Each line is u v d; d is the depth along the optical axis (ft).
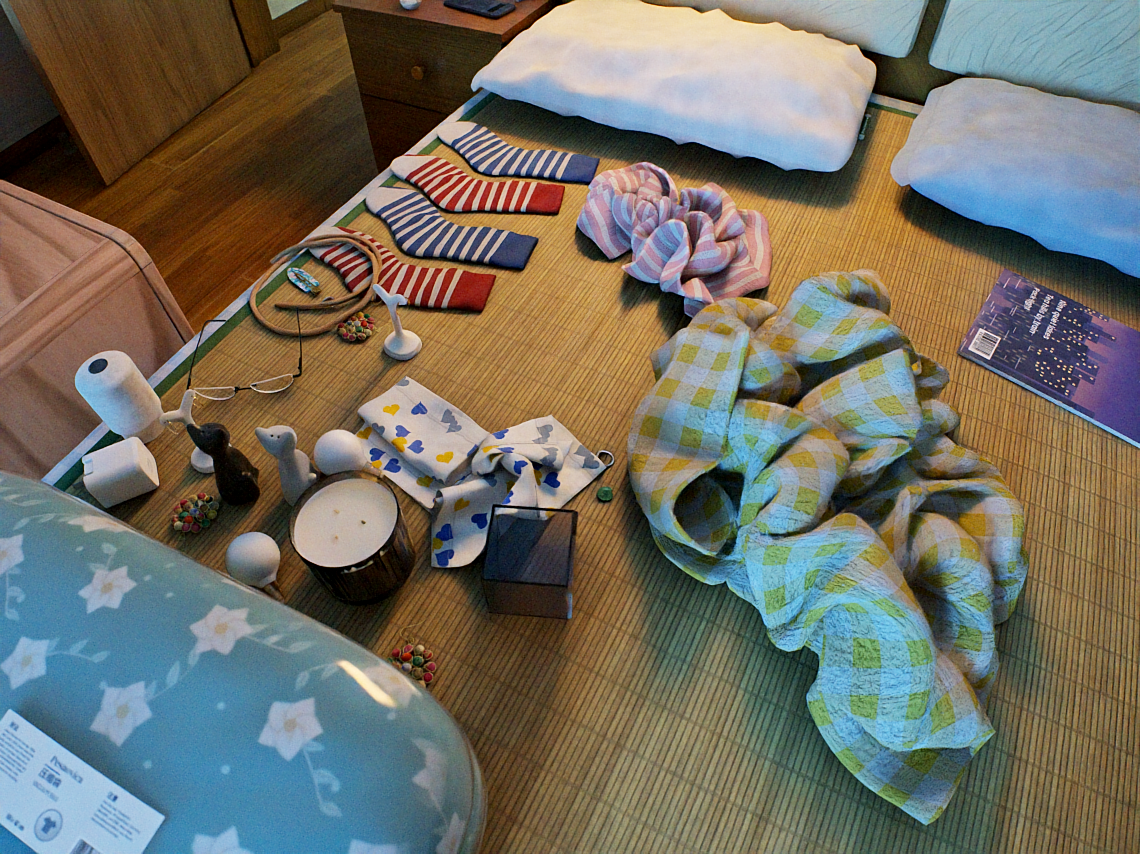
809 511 1.937
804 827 1.757
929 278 3.065
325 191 6.377
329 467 2.334
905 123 3.904
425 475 2.444
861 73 3.770
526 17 4.669
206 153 6.872
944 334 2.849
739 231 3.089
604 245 3.130
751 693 1.978
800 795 1.806
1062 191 2.928
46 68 5.538
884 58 4.185
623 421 2.587
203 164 6.744
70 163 6.887
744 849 1.730
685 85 3.449
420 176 3.539
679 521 2.267
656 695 1.981
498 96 4.098
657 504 2.143
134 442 2.353
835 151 3.321
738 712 1.946
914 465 2.315
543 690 1.994
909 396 2.175
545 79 3.634
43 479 2.475
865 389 2.197
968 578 1.878
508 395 2.670
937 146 3.220
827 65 3.531
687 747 1.891
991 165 3.065
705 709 1.954
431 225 3.281
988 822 1.741
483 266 3.133
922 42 4.007
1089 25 3.382
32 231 2.744
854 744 1.822
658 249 2.990
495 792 1.827
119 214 6.270
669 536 2.144
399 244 3.215
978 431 2.538
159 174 6.666
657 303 2.971
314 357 2.807
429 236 3.229
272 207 6.246
